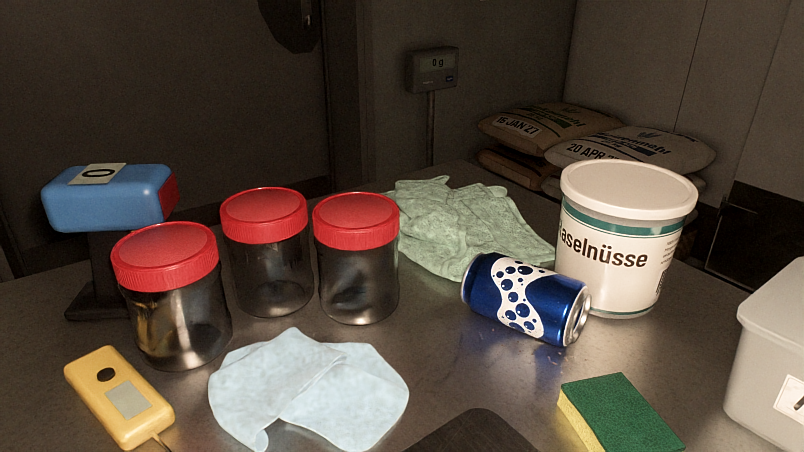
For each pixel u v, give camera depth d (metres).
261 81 2.024
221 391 0.435
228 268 0.634
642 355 0.504
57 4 1.580
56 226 0.493
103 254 0.527
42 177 1.735
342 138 2.196
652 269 0.520
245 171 2.132
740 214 2.019
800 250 1.892
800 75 1.753
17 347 0.512
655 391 0.464
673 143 2.022
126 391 0.436
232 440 0.418
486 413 0.419
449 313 0.559
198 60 1.866
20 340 0.521
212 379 0.443
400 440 0.418
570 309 0.477
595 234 0.514
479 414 0.418
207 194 2.079
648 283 0.529
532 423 0.433
